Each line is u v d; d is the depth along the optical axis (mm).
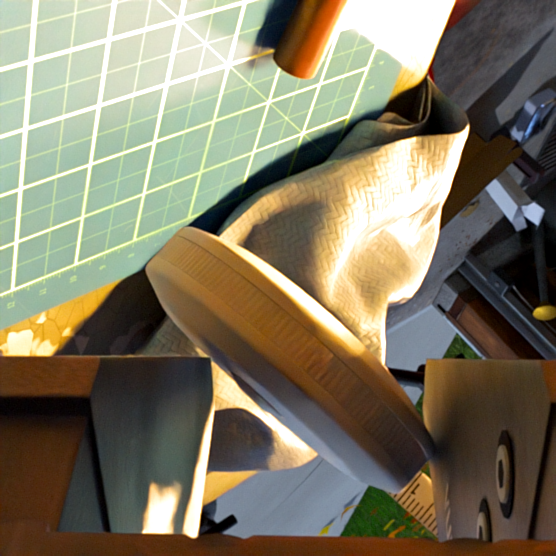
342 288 423
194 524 152
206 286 146
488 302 2986
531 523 88
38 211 339
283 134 404
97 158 339
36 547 67
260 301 143
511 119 2447
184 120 354
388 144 415
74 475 78
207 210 409
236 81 357
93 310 413
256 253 419
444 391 148
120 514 95
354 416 143
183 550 67
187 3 311
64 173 333
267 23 344
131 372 100
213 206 410
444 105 447
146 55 317
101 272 392
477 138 2350
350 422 143
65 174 334
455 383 136
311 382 141
